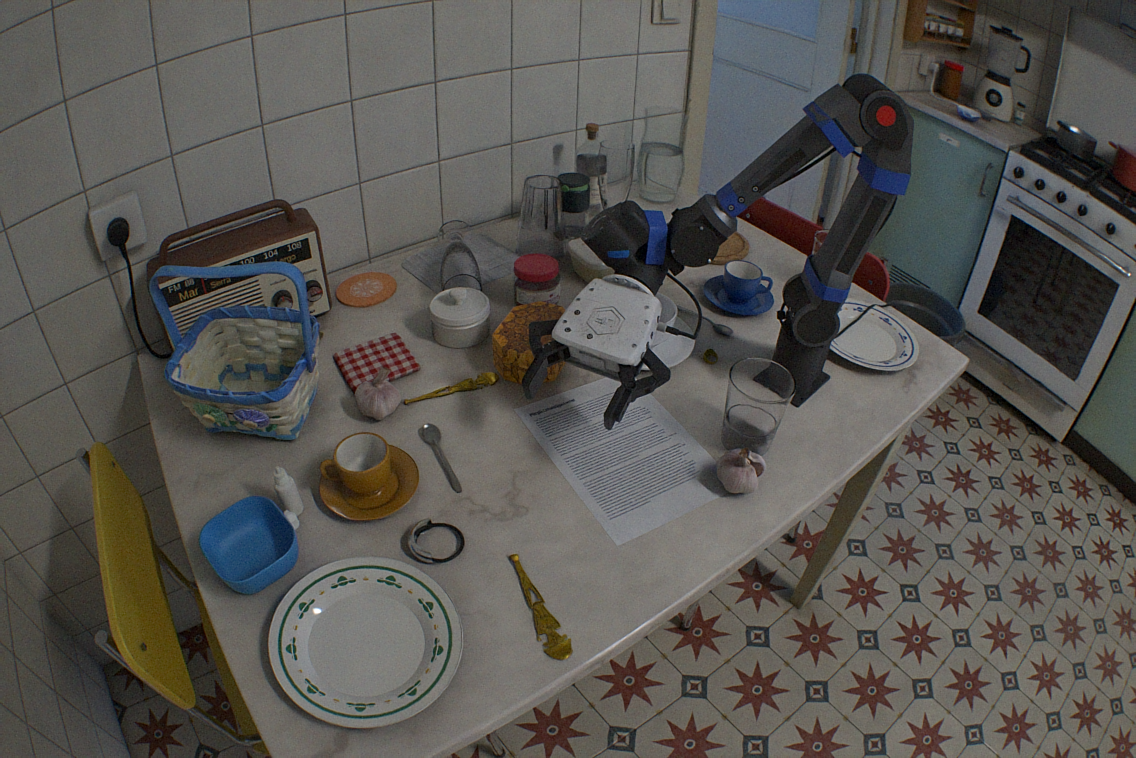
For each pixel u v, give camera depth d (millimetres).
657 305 743
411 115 1019
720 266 1121
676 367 905
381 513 683
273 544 650
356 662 554
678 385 876
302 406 768
